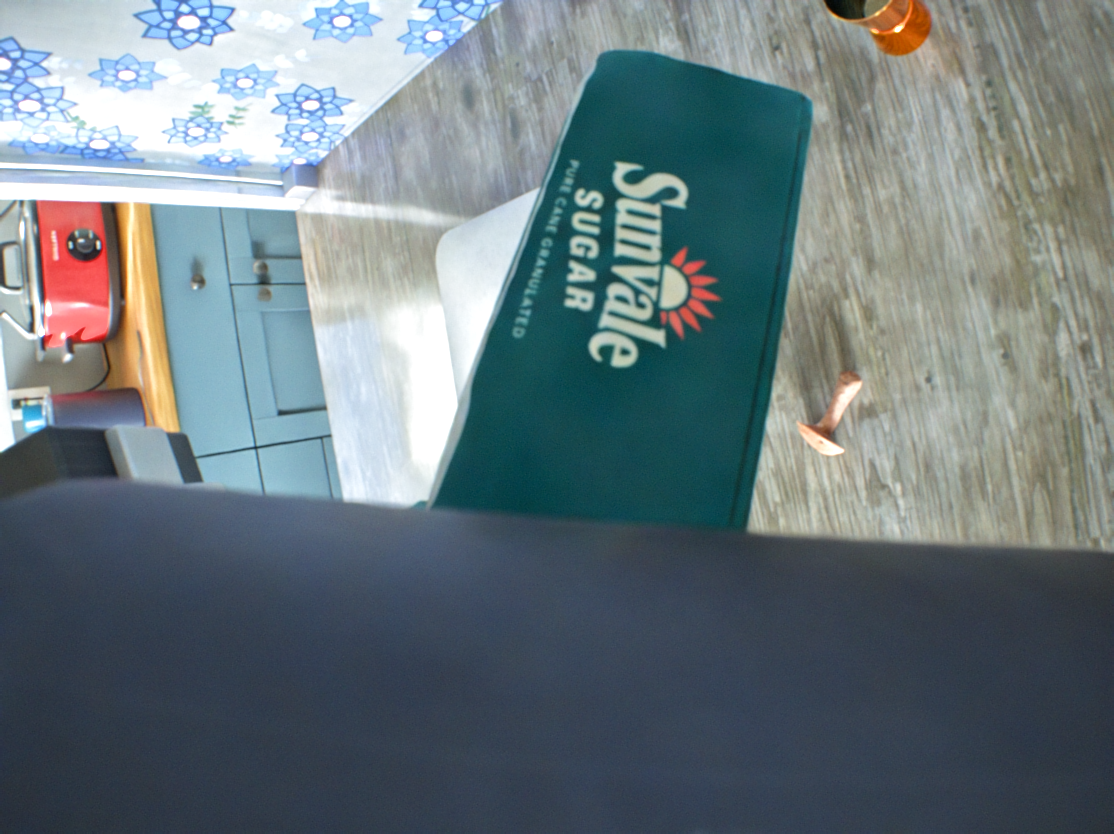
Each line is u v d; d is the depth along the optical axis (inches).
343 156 34.09
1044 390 14.44
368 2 23.20
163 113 27.22
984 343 15.26
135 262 48.13
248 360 54.13
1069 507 14.30
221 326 52.82
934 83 15.14
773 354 3.56
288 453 55.63
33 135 25.78
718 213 3.79
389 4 23.60
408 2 23.72
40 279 45.82
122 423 49.06
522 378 3.40
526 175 25.13
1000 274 14.80
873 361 17.23
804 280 18.27
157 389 47.92
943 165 15.33
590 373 3.41
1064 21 12.89
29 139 25.98
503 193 26.12
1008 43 13.81
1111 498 13.64
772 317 3.62
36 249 45.58
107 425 48.26
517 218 24.67
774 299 3.66
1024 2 13.38
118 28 20.89
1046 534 14.71
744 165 3.93
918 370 16.45
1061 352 14.09
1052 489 14.53
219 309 52.85
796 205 3.90
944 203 15.45
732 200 3.83
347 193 34.18
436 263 28.80
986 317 15.15
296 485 55.77
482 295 26.19
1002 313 14.89
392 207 31.47
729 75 4.21
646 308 3.55
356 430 36.30
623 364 3.44
